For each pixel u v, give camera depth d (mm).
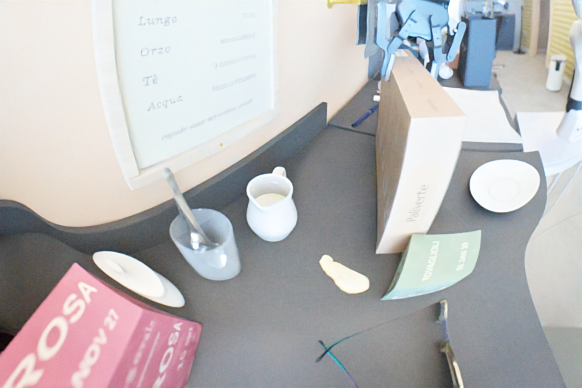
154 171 176
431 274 76
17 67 97
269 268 149
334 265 149
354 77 691
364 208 244
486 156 287
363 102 610
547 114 495
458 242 108
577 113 278
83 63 152
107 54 157
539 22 3285
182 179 219
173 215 182
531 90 1909
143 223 148
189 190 217
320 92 504
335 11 565
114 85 159
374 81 772
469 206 189
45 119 111
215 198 235
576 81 335
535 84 2020
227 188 254
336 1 519
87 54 156
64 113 129
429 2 294
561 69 1592
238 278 127
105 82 153
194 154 218
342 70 608
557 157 247
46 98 117
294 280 130
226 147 280
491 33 588
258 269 146
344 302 84
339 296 97
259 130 337
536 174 156
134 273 55
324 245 185
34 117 101
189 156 212
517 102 1767
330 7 530
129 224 134
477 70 609
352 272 135
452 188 241
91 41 160
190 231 157
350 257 161
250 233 205
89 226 96
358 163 352
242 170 279
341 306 77
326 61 526
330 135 453
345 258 160
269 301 92
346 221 224
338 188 293
